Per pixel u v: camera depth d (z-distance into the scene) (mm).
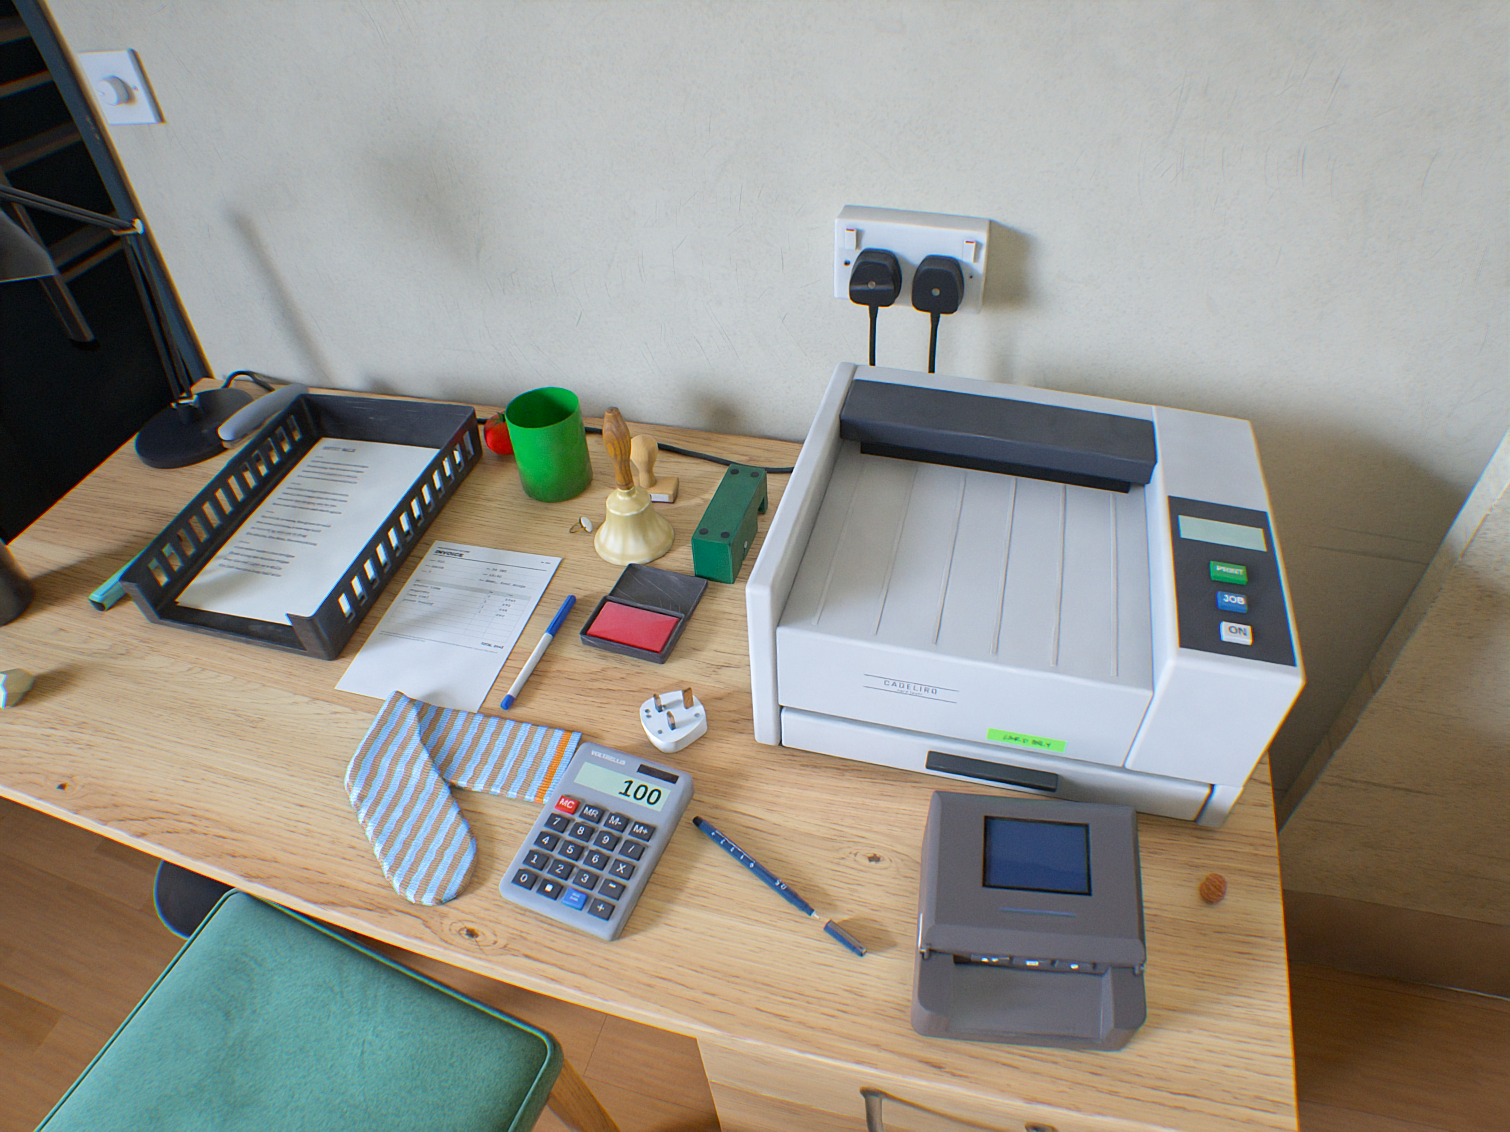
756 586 632
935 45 746
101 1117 766
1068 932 564
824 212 885
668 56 814
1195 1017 574
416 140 941
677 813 701
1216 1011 576
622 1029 1297
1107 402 784
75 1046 1267
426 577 924
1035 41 720
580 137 894
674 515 979
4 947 1385
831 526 730
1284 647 569
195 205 1076
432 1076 805
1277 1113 524
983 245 821
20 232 761
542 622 873
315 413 1098
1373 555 960
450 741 766
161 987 867
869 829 700
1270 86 686
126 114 994
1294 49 661
